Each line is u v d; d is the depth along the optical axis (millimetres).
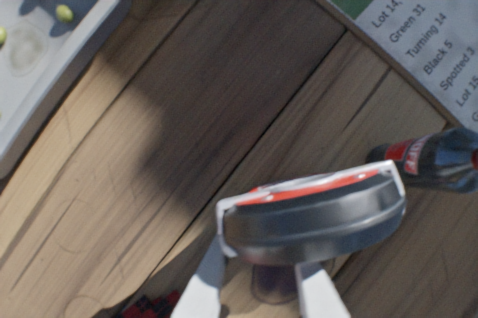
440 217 259
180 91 274
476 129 259
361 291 257
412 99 267
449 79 263
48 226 269
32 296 265
